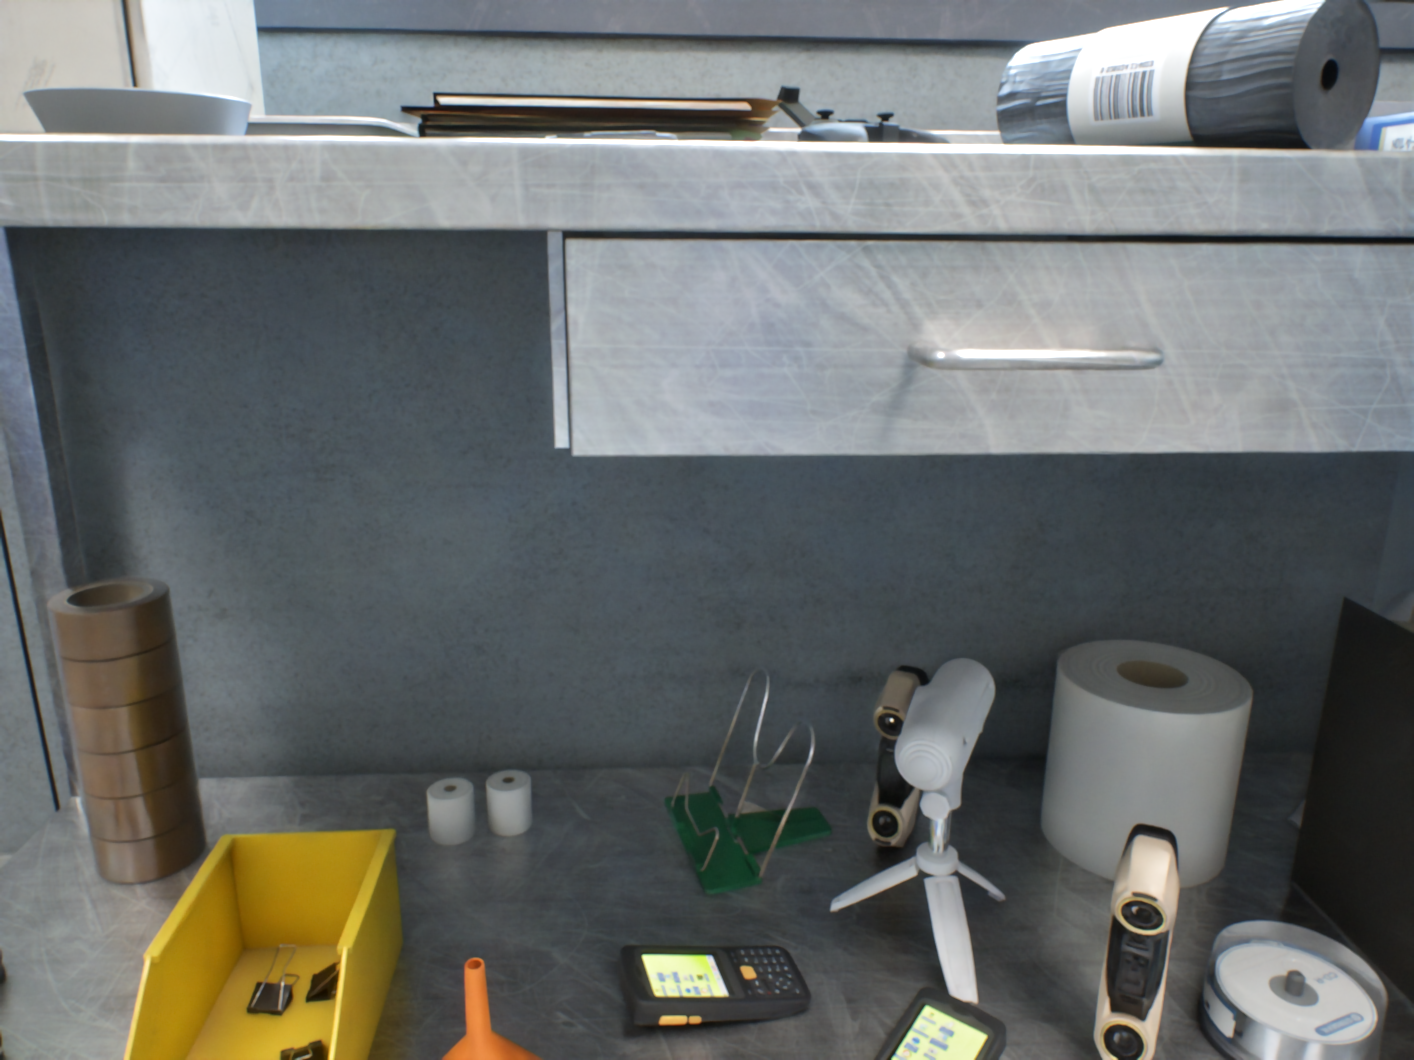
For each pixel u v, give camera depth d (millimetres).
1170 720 1040
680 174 487
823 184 492
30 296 1112
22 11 694
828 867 1126
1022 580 1326
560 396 542
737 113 715
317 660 1298
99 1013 912
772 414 529
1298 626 1369
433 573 1276
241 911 976
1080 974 969
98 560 1246
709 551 1290
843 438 535
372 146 475
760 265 508
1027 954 995
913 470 1277
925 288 516
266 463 1226
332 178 478
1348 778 1014
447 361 1205
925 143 978
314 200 480
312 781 1289
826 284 513
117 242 1147
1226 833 1109
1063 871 1123
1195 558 1332
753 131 753
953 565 1315
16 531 1230
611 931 1022
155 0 724
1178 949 1004
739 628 1321
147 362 1185
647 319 512
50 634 1192
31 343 1113
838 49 1137
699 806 1230
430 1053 871
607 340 514
